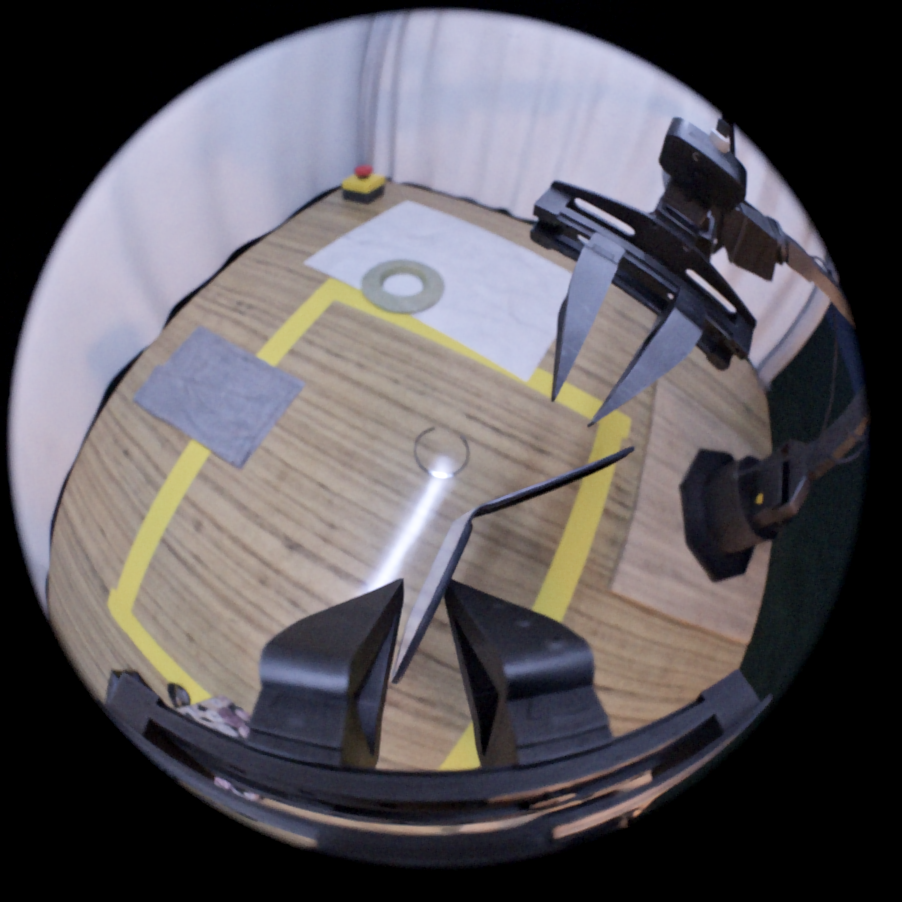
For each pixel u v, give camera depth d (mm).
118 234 249
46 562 217
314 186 631
